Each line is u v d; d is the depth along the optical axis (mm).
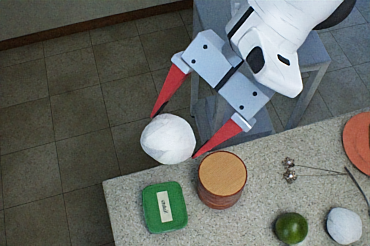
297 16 405
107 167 1895
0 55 2260
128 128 2009
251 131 1722
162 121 539
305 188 890
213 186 793
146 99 2103
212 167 815
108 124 2020
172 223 802
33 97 2104
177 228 795
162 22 2403
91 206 1791
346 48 2314
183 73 515
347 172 904
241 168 814
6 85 2146
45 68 2210
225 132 519
